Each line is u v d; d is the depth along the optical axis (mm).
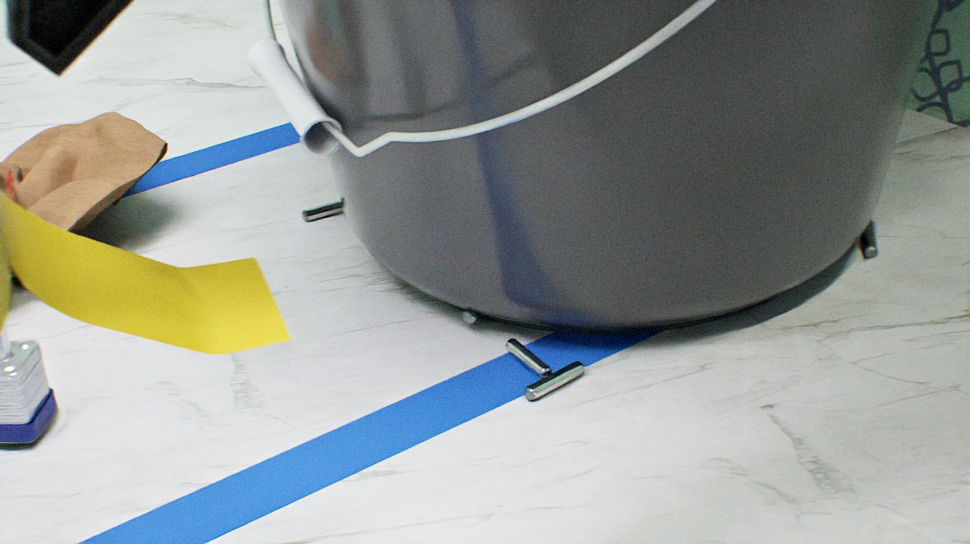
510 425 521
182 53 896
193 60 884
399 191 549
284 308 607
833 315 575
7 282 304
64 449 526
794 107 502
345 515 481
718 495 479
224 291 356
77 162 675
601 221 518
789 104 500
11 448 529
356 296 612
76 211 621
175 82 852
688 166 504
